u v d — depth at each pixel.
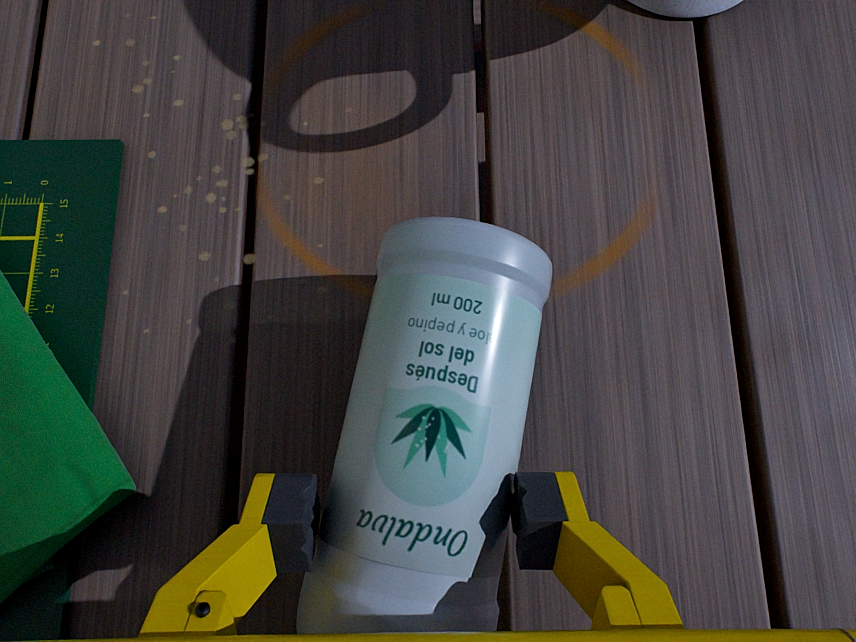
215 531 0.180
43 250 0.197
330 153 0.209
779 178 0.206
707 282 0.198
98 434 0.177
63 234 0.198
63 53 0.217
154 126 0.211
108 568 0.178
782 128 0.211
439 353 0.140
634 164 0.208
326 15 0.221
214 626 0.106
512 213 0.203
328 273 0.199
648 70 0.216
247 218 0.209
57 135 0.210
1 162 0.204
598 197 0.205
